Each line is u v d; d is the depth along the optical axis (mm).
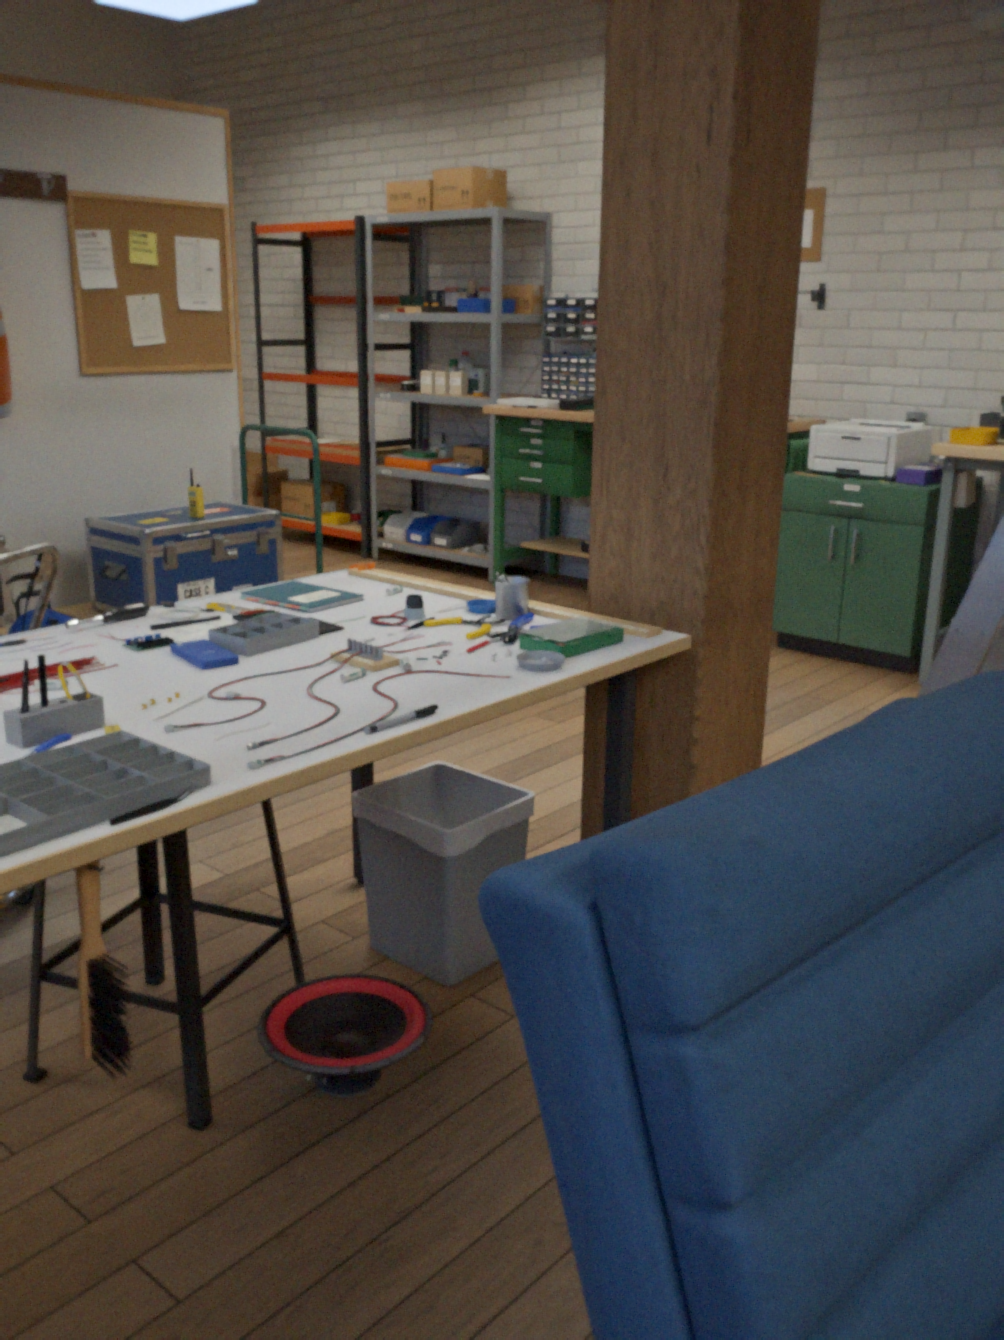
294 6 6791
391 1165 1946
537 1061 877
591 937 806
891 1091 910
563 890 825
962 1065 962
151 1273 1722
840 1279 815
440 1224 1821
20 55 6870
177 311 4877
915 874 945
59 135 4384
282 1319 1646
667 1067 783
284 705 1820
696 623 2283
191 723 1736
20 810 1389
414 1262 1748
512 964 873
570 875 843
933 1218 930
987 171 4587
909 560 4518
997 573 1850
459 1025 2330
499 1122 2052
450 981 2457
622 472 2323
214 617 2305
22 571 4605
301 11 6764
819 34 4896
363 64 6543
